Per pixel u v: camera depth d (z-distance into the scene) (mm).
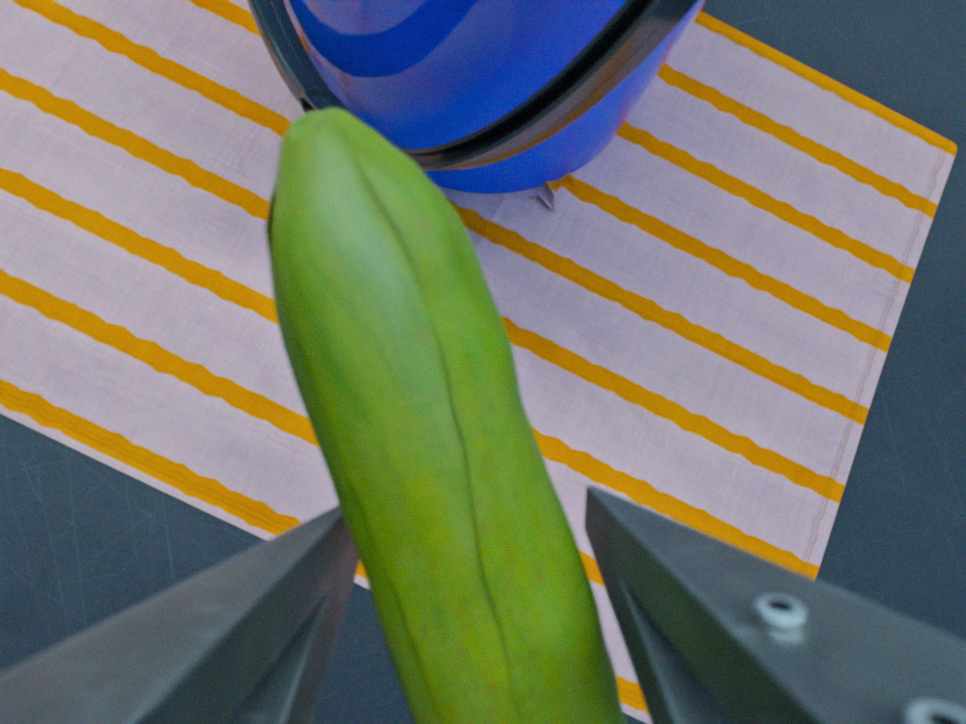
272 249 74
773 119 354
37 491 277
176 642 52
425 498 71
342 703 279
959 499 331
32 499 277
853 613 51
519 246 323
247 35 323
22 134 299
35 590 271
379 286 68
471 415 71
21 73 305
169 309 296
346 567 89
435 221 73
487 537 72
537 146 275
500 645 73
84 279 293
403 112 256
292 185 71
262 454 291
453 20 189
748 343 330
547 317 318
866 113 362
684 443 317
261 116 317
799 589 56
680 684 69
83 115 306
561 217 328
